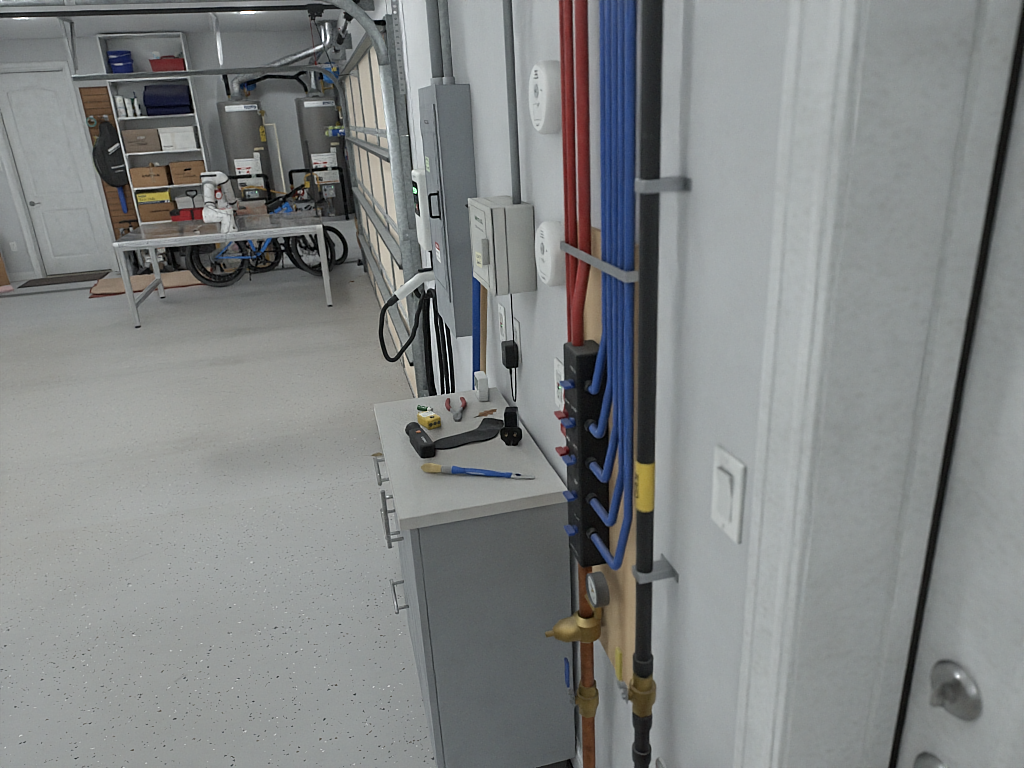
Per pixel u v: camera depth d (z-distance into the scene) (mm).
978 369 736
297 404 4716
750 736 956
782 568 829
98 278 9148
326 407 4639
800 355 744
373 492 3553
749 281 837
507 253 1669
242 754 2116
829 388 729
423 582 1630
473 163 2204
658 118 914
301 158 9714
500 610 1705
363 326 6397
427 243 2861
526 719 1837
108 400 4981
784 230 730
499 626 1720
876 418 757
